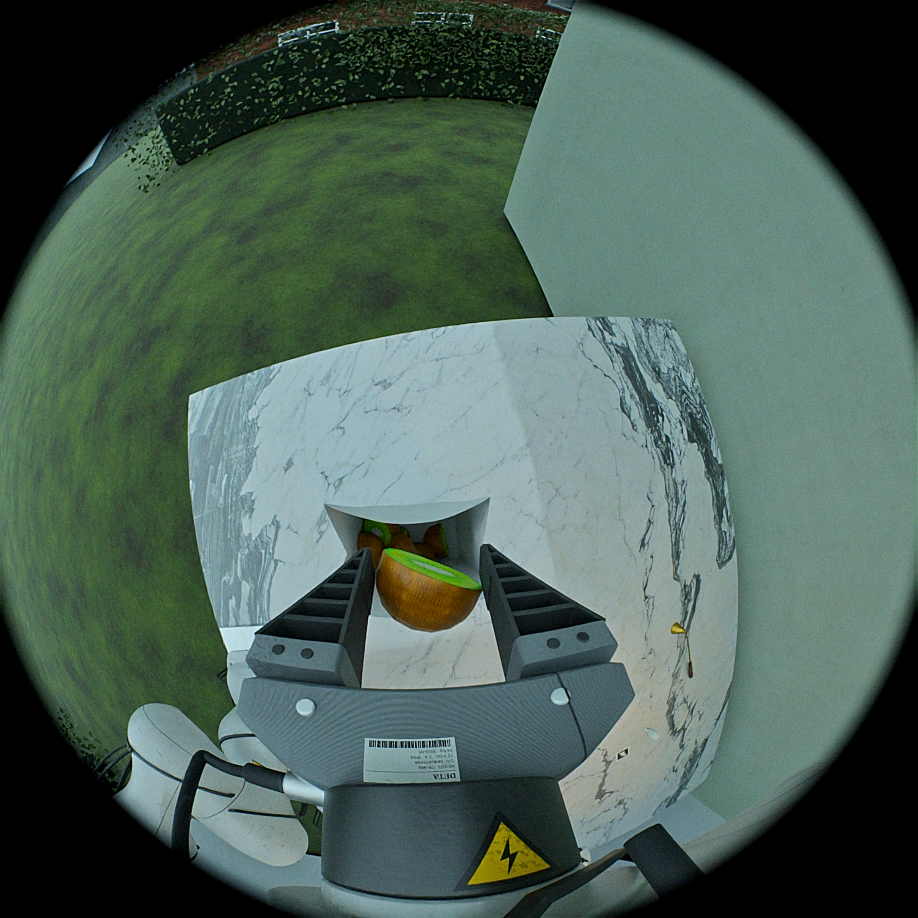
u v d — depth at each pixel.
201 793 0.088
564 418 0.602
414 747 0.055
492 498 0.559
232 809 0.097
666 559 0.582
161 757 0.088
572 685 0.072
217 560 0.474
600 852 0.647
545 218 1.299
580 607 0.107
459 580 0.153
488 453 0.572
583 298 1.264
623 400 0.629
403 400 0.569
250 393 0.536
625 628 0.546
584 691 0.069
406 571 0.136
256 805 0.125
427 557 0.456
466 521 0.466
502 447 0.577
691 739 0.504
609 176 0.757
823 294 0.249
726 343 0.625
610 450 0.604
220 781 0.119
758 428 0.581
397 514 0.330
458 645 0.508
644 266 0.835
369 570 0.145
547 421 0.596
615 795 0.453
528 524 0.559
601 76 0.387
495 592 0.127
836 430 0.318
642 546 0.579
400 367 0.580
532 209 1.375
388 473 0.545
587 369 0.629
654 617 0.557
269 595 0.480
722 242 0.487
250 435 0.523
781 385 0.473
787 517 0.498
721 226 0.460
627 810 0.436
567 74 0.500
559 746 0.054
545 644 0.091
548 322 0.638
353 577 0.133
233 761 0.193
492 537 0.548
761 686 0.472
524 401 0.597
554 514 0.568
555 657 0.085
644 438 0.621
